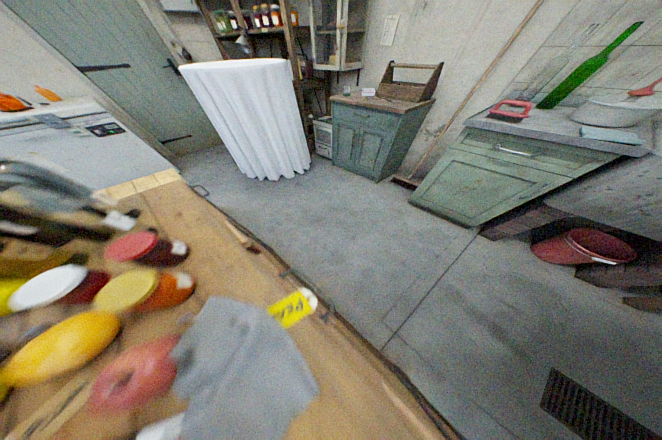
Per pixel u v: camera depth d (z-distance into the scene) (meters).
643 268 0.796
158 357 0.173
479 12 0.827
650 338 0.803
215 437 0.167
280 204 1.557
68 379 0.204
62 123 1.215
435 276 1.043
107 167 1.542
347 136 1.514
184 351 0.190
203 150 2.411
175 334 0.232
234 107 1.138
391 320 0.890
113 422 0.179
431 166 1.577
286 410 0.177
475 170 0.923
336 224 1.366
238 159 1.633
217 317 0.233
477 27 0.862
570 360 0.760
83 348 0.190
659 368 0.732
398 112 1.058
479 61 0.938
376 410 0.179
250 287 0.273
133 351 0.175
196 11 1.556
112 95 1.607
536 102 0.903
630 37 0.648
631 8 0.614
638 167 0.568
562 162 0.688
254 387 0.191
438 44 0.993
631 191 0.614
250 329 0.223
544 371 0.738
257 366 0.203
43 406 0.189
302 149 1.672
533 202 0.998
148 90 1.721
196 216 0.391
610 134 0.599
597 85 0.761
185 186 0.476
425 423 0.244
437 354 0.789
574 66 0.764
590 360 0.757
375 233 1.290
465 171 0.961
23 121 1.104
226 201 1.613
